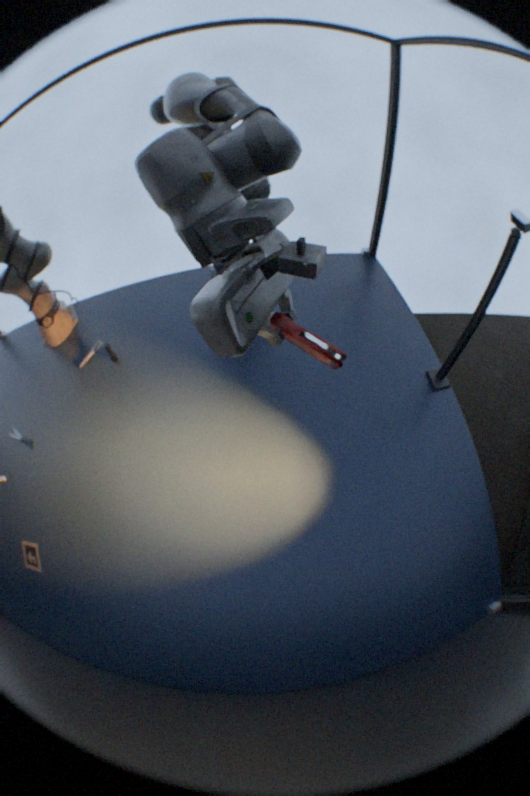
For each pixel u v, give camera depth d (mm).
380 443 630
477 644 237
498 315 2129
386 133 574
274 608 438
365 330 808
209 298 288
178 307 868
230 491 578
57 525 490
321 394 699
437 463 595
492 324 2053
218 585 464
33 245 519
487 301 451
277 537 526
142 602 421
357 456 616
